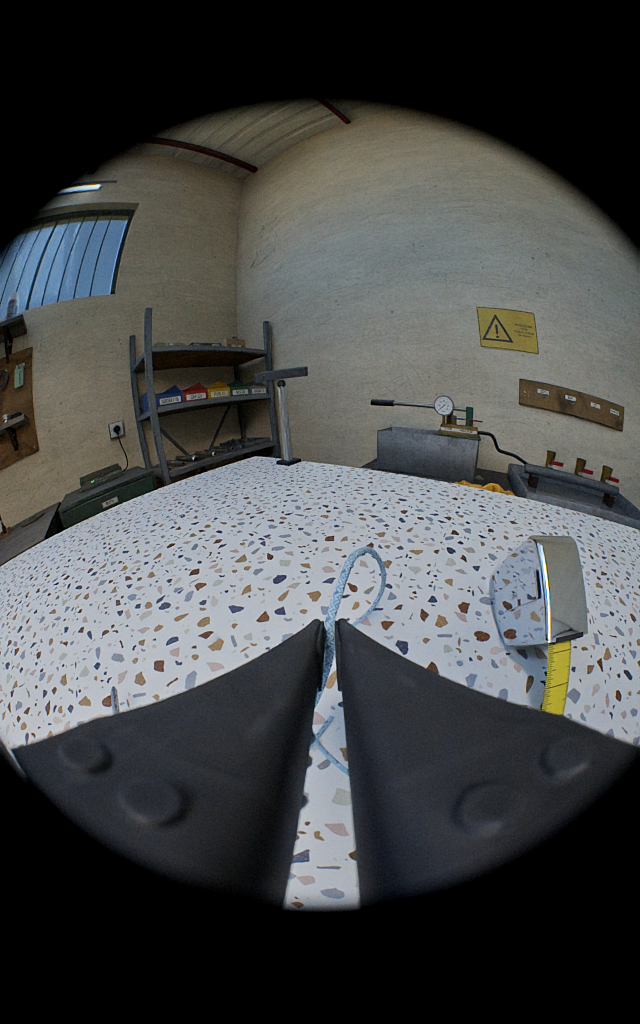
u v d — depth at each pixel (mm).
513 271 442
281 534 348
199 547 322
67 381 643
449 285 673
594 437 541
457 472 799
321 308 1082
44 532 418
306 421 1474
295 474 637
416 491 473
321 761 84
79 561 269
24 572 202
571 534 254
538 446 758
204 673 143
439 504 408
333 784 68
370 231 678
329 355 1197
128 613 190
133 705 98
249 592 237
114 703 82
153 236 559
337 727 107
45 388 533
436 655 150
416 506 407
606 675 54
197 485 620
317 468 680
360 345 1074
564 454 679
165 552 309
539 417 708
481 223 352
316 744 81
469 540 292
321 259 911
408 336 918
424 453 852
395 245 675
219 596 230
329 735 102
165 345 839
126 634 163
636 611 76
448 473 823
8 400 328
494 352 720
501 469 913
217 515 424
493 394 809
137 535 360
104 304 619
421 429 995
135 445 1136
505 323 617
